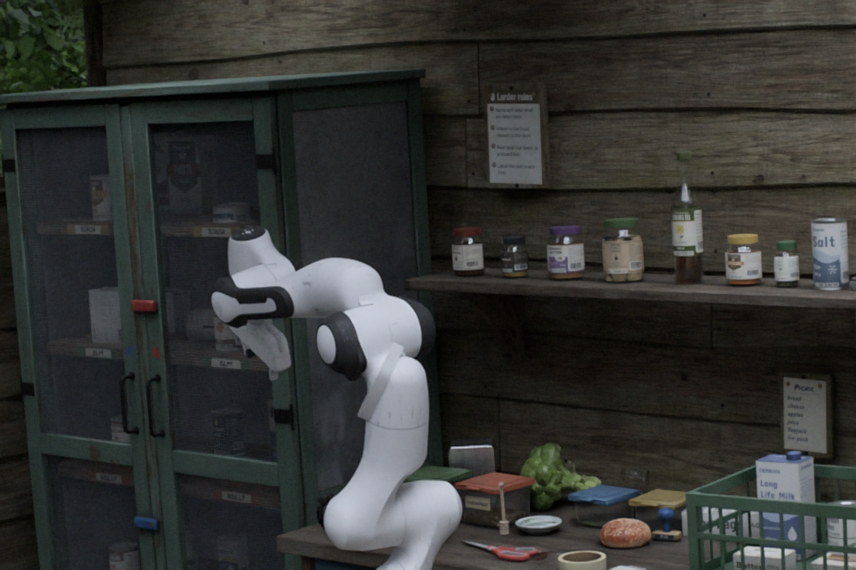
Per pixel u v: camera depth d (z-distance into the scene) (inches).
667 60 169.37
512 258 174.27
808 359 164.53
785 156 163.16
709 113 167.55
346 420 180.27
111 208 195.04
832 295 151.99
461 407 189.44
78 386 203.52
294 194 173.74
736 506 145.14
